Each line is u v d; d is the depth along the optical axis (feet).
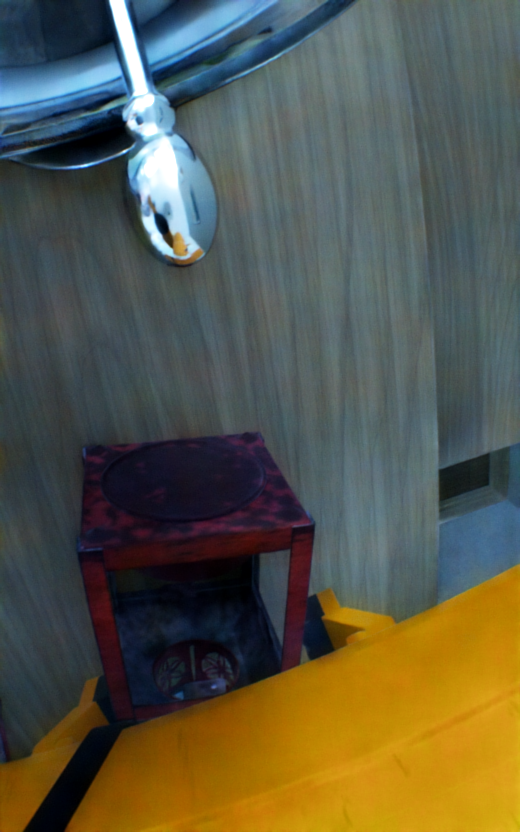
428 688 0.345
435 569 0.751
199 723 0.397
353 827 0.271
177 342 0.553
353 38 0.481
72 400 0.547
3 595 0.604
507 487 3.579
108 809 0.334
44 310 0.509
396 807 0.273
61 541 0.598
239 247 0.533
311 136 0.509
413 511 0.701
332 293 0.573
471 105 1.457
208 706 0.415
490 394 1.830
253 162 0.507
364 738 0.325
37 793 0.368
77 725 0.499
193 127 0.482
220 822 0.307
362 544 0.700
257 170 0.510
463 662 0.354
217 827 0.303
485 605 0.400
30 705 0.671
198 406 0.582
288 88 0.487
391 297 0.590
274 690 0.405
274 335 0.574
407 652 0.388
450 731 0.311
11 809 0.356
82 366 0.537
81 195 0.480
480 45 1.393
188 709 0.422
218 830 0.301
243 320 0.561
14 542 0.584
